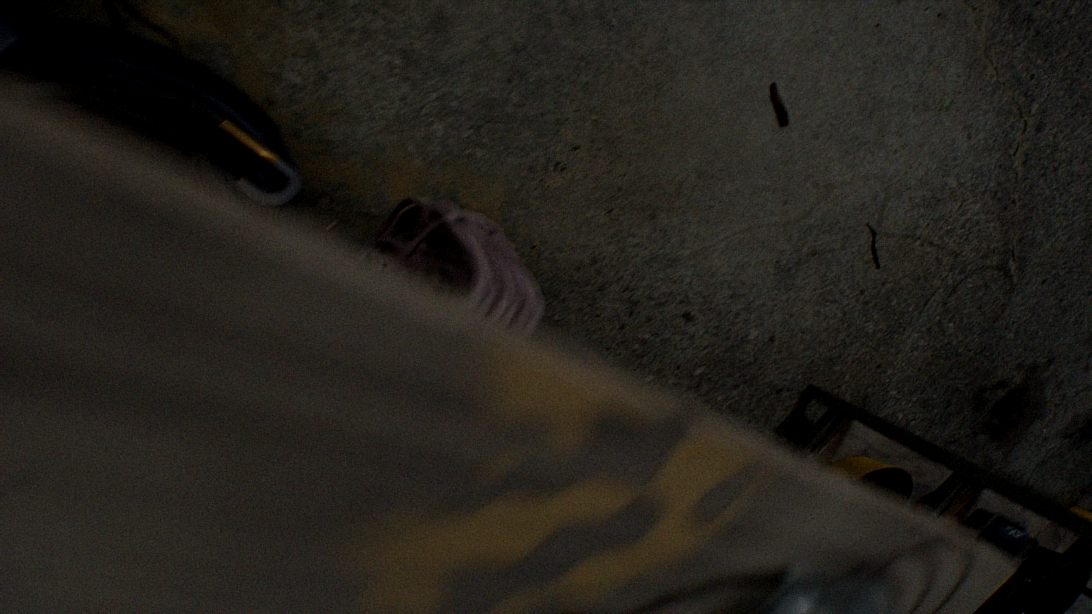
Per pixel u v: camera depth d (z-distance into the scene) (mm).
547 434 154
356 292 120
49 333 103
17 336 101
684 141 1180
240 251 109
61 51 735
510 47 986
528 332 167
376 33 906
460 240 503
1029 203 1662
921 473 1791
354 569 150
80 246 99
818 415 1720
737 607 226
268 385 121
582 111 1077
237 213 110
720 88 1159
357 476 138
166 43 819
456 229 515
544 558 174
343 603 153
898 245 1538
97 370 108
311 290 116
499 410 145
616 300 1283
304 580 146
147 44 799
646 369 1400
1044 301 1902
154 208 101
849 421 1541
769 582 227
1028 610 1541
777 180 1305
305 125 924
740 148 1235
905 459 1723
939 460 1297
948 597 296
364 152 972
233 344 115
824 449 1553
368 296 121
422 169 1017
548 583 180
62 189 95
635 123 1125
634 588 197
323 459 133
